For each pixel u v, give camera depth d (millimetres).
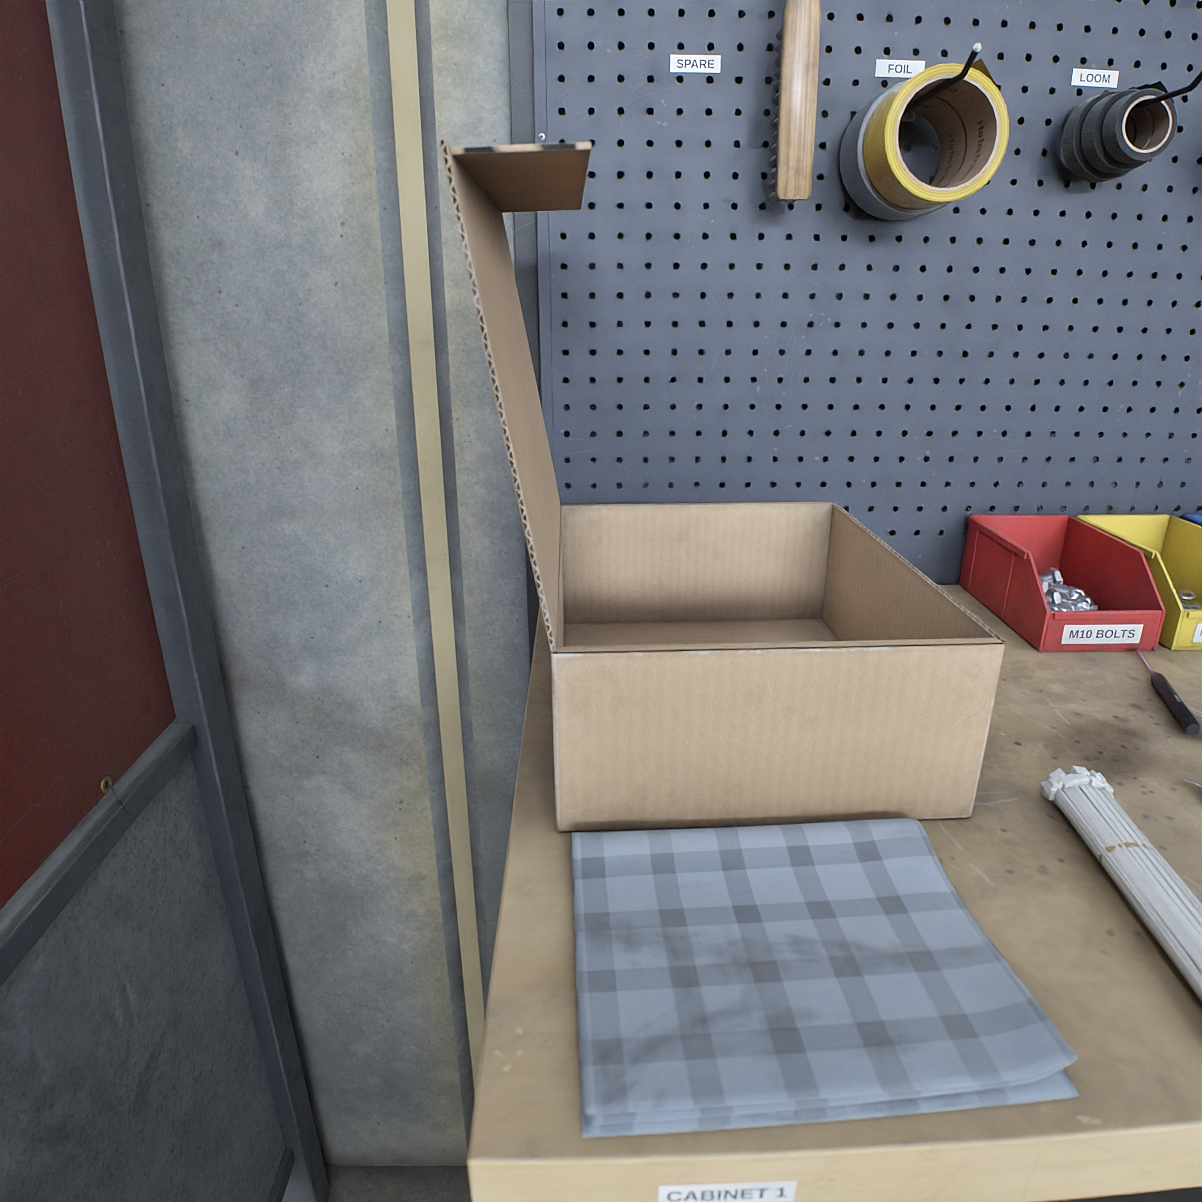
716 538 701
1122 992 341
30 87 561
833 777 445
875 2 648
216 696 825
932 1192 289
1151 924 362
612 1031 323
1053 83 671
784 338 743
